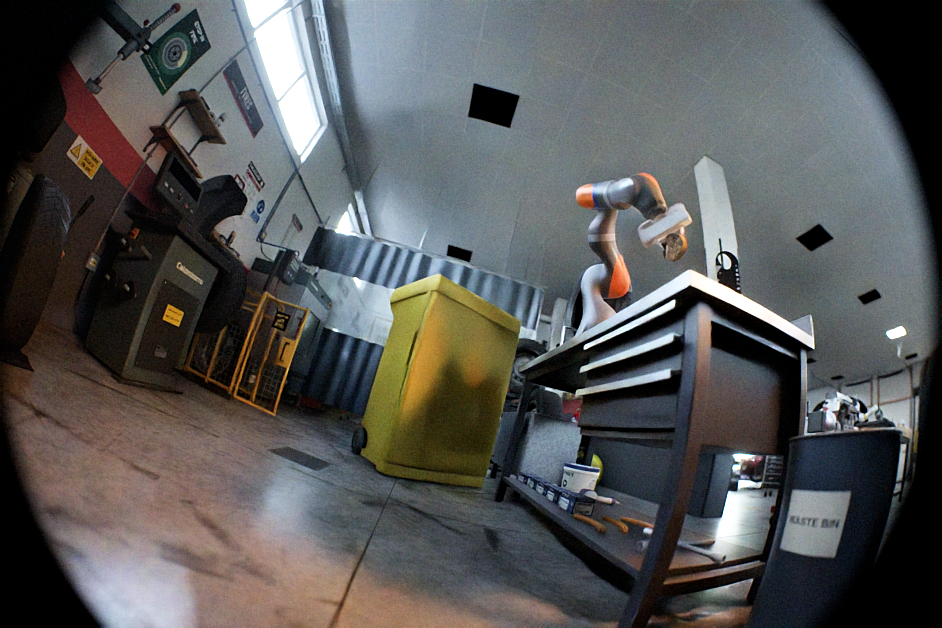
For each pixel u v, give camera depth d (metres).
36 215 0.373
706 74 2.246
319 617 0.397
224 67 1.797
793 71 1.578
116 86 0.928
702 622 0.472
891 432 0.239
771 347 0.711
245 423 1.729
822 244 3.276
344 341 4.427
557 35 2.533
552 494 1.387
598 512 1.249
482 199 5.601
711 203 3.028
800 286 4.416
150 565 0.276
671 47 2.168
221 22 1.476
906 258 2.052
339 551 0.701
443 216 6.412
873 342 4.376
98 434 0.527
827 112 1.652
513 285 4.926
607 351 1.134
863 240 2.610
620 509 1.382
